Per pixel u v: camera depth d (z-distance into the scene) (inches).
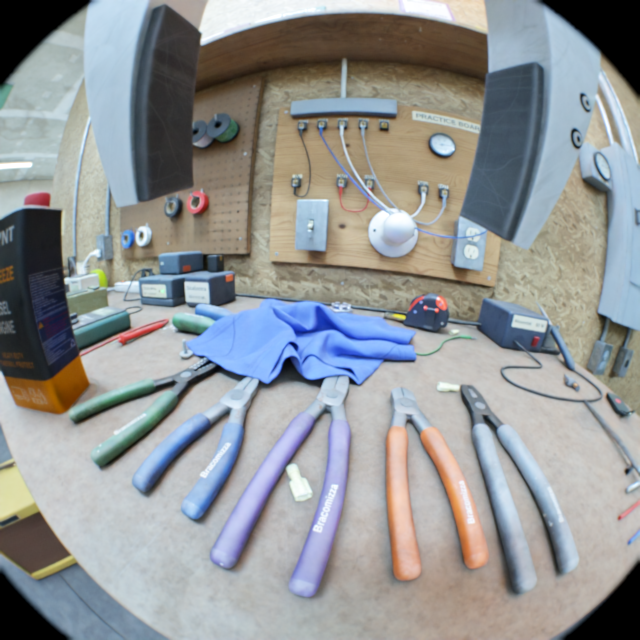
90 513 2.60
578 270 15.39
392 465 5.00
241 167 20.15
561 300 17.17
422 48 9.77
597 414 5.37
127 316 13.16
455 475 4.44
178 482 4.40
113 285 30.71
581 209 12.93
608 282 13.28
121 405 6.53
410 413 7.06
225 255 24.53
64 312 5.62
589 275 14.92
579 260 15.00
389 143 16.64
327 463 5.21
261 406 7.80
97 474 3.69
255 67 15.05
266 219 22.28
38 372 4.26
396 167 17.34
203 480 4.16
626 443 3.09
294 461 5.64
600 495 2.17
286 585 2.52
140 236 24.43
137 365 9.31
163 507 3.62
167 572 2.20
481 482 4.54
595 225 12.67
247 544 3.28
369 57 13.02
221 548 2.76
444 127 14.69
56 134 35.66
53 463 3.18
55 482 2.71
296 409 7.80
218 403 7.05
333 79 15.49
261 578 2.60
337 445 5.64
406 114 15.11
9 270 2.92
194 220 22.93
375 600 2.18
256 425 6.86
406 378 10.09
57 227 4.58
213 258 19.98
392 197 18.40
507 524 2.80
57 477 2.89
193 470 4.86
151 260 27.14
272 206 20.97
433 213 17.99
